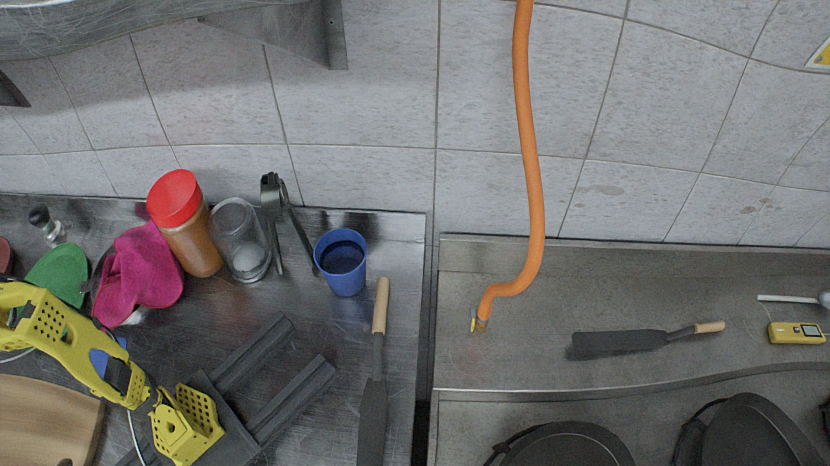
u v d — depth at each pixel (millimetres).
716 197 567
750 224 605
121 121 545
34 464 408
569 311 657
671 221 620
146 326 576
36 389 469
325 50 449
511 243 641
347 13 425
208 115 537
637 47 414
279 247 619
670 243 662
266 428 469
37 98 501
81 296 586
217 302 606
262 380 537
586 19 401
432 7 414
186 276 632
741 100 428
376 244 667
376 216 631
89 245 667
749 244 645
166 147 586
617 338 609
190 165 612
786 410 539
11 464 408
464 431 595
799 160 477
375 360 546
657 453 538
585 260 659
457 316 659
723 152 499
